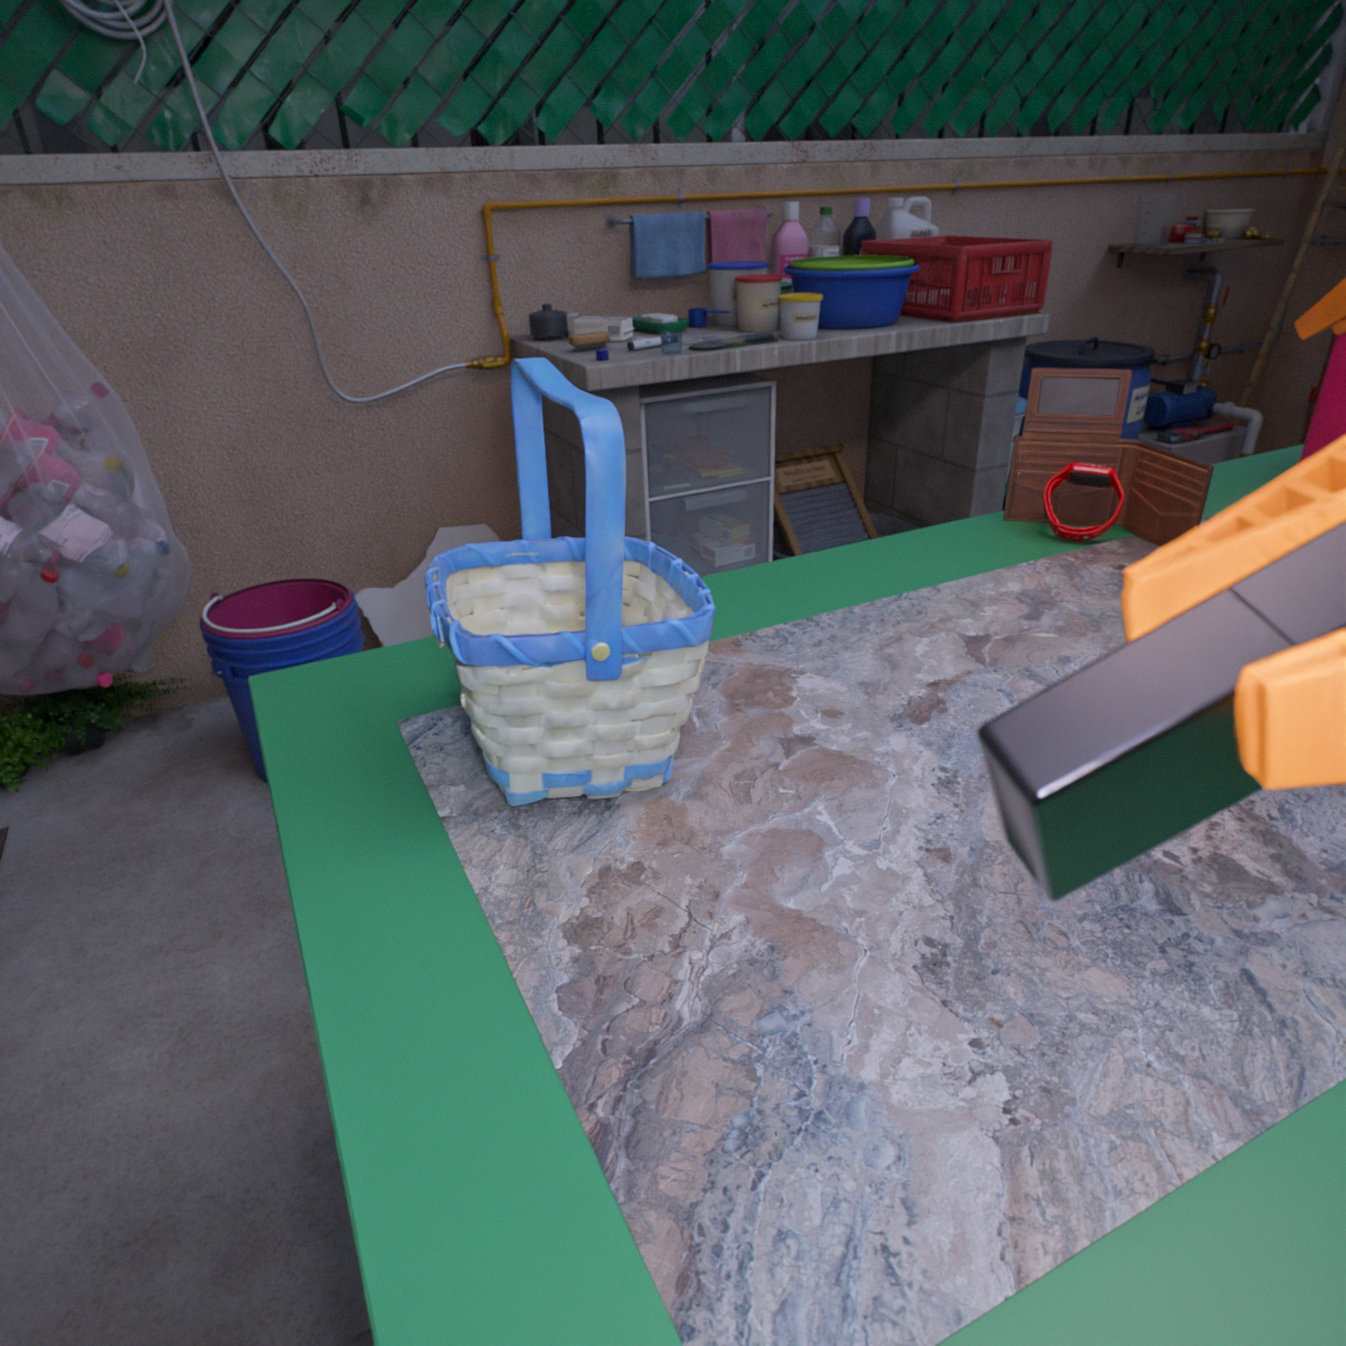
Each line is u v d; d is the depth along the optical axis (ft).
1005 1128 1.165
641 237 7.461
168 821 6.209
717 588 2.749
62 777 6.727
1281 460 3.743
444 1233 1.073
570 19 6.879
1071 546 2.963
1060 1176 1.107
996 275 7.388
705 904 1.544
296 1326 3.408
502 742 1.651
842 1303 0.990
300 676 2.330
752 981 1.392
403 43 6.472
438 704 2.180
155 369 6.559
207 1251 3.661
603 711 1.653
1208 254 10.672
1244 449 10.339
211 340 6.637
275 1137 4.096
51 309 6.157
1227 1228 1.050
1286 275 11.411
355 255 6.819
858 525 9.194
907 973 1.396
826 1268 1.022
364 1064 1.285
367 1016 1.360
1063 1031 1.293
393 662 2.383
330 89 6.419
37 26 5.637
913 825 1.714
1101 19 8.870
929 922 1.490
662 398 6.856
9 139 6.201
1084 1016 1.315
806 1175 1.118
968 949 1.436
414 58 6.536
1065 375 2.954
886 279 7.043
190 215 6.280
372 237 6.820
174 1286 3.547
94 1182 3.934
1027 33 8.610
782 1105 1.204
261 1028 4.636
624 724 1.679
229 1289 3.531
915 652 2.334
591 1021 1.335
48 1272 3.609
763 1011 1.341
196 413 6.786
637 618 2.080
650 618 2.005
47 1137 4.132
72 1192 3.898
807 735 2.002
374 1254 1.054
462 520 8.025
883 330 7.165
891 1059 1.261
